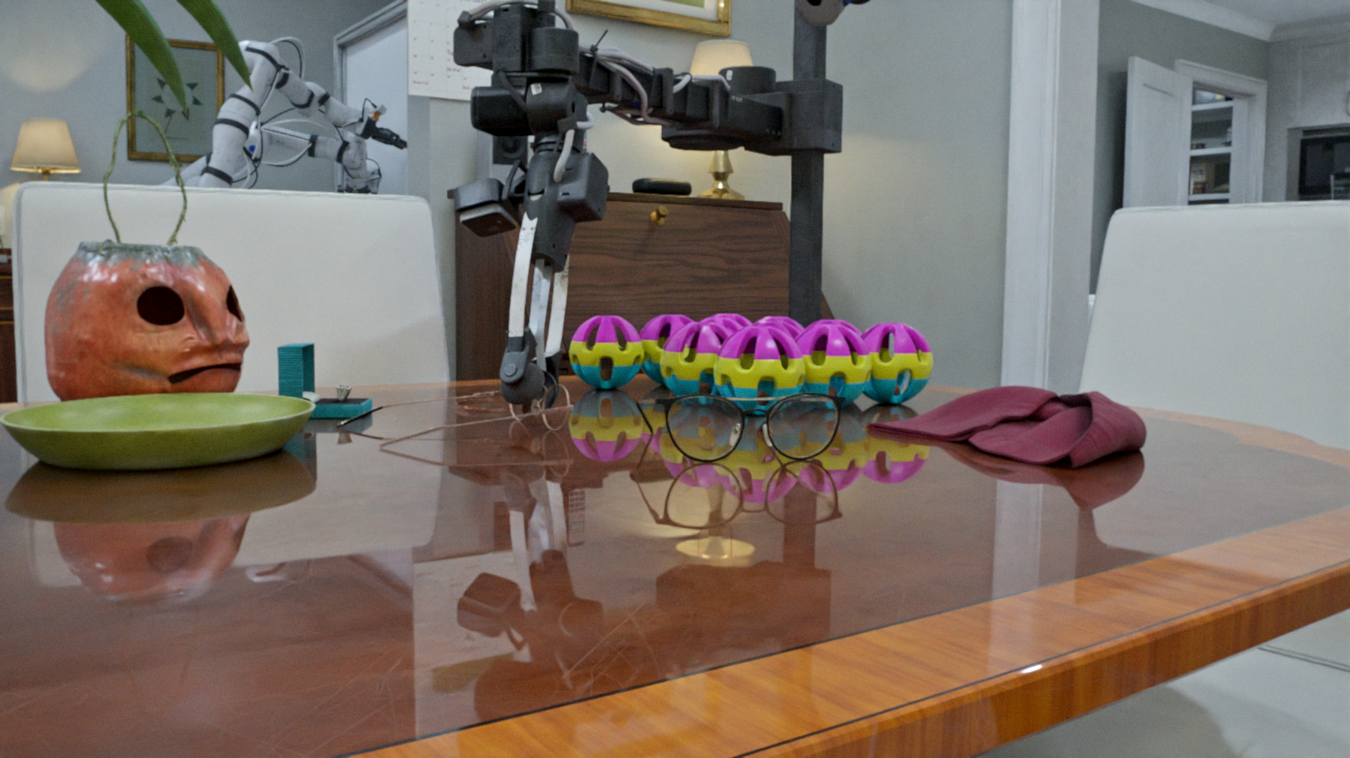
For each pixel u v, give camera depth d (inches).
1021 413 33.36
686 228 93.68
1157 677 15.51
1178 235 51.88
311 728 11.83
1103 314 54.02
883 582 17.89
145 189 46.79
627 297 85.87
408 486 25.53
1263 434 35.66
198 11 27.03
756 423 37.25
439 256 91.81
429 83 89.64
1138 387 51.69
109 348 32.73
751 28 108.48
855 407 42.15
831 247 107.96
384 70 147.95
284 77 124.50
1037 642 14.93
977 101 92.22
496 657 14.18
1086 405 33.39
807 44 59.49
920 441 33.50
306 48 192.37
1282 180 255.42
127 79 175.37
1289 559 19.41
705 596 17.03
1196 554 19.79
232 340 34.98
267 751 11.22
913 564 19.04
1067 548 20.22
